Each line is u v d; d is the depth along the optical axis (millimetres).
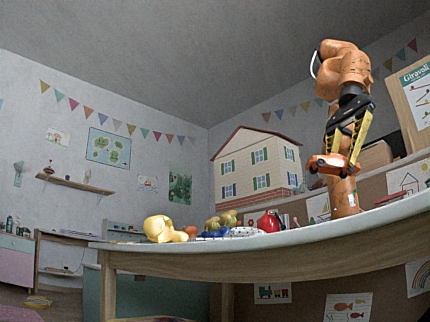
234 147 1605
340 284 806
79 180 3056
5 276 1747
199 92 3841
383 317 583
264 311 1013
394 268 655
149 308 1139
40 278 2259
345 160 378
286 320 906
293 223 1107
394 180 797
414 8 2133
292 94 3605
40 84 3163
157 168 3849
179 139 4301
